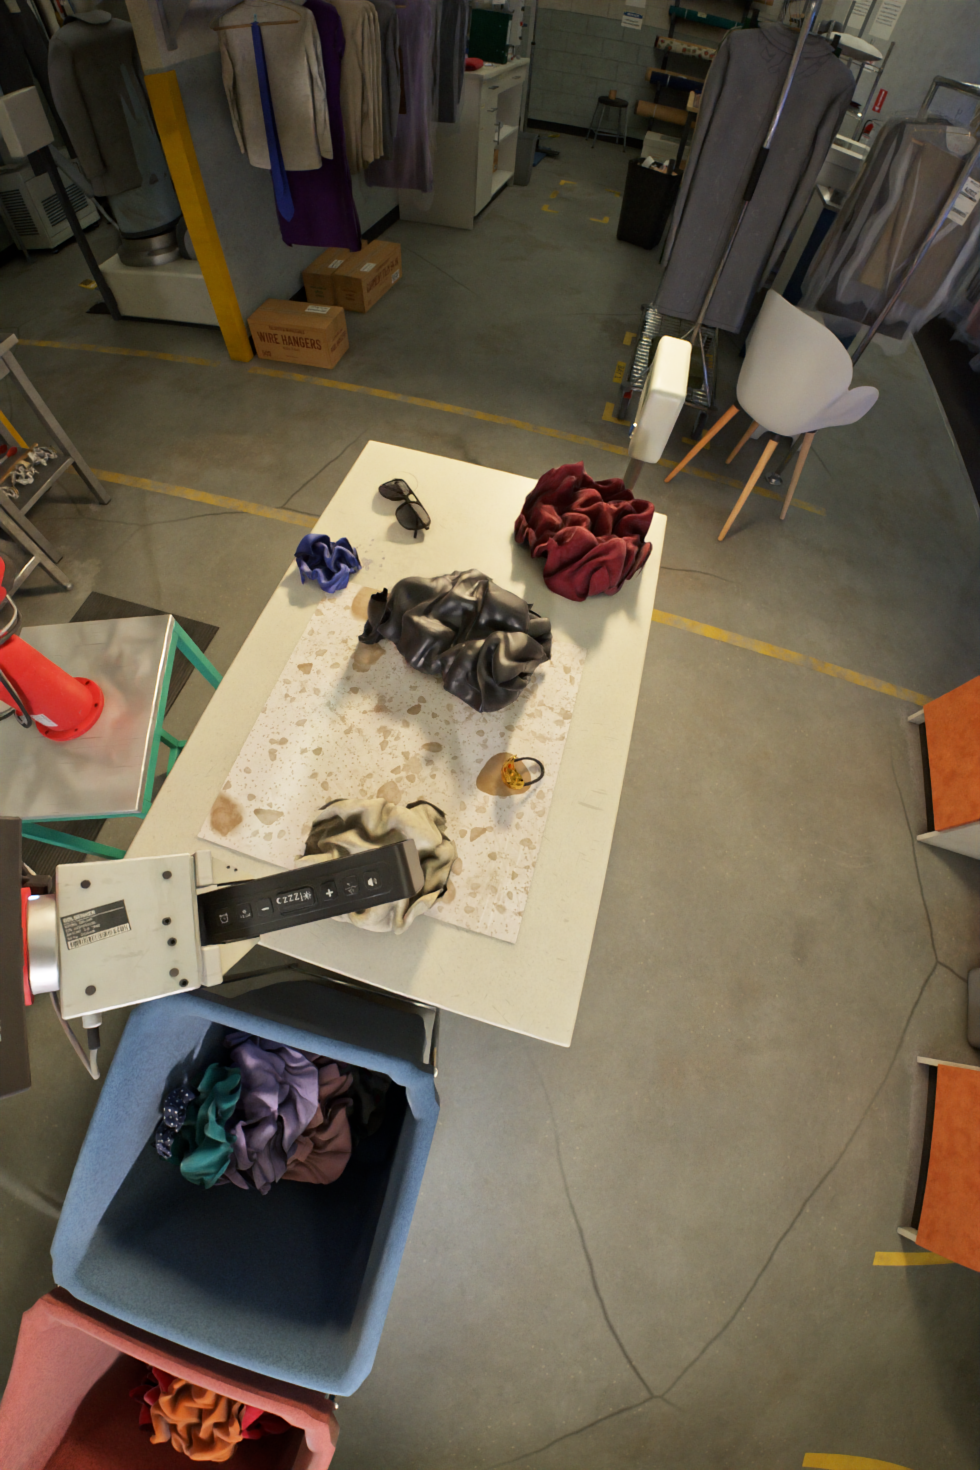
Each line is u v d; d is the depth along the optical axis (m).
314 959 0.515
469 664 0.592
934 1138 1.078
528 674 0.650
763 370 1.507
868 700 1.733
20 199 2.600
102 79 1.498
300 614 0.692
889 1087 1.218
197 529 1.891
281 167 1.676
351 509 0.779
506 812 0.589
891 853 1.499
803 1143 1.162
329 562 0.696
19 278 2.843
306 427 2.171
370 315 2.611
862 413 1.573
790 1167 1.138
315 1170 0.812
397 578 0.726
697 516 2.065
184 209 1.746
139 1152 0.638
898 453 2.405
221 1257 0.621
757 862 1.469
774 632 1.832
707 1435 0.842
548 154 4.209
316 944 0.521
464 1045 1.237
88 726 0.772
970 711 1.418
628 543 0.698
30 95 1.430
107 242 3.052
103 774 0.748
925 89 3.052
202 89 1.447
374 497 0.792
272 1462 0.552
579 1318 0.992
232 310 2.138
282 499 1.975
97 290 2.492
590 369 2.486
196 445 2.096
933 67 2.892
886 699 1.740
